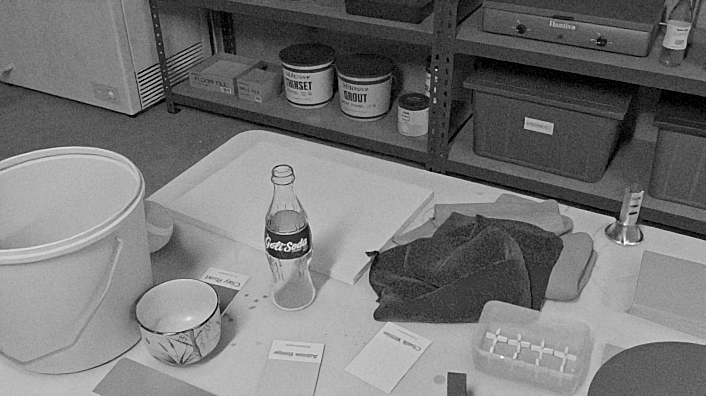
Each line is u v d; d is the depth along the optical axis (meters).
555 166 2.227
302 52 2.667
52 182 0.761
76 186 0.770
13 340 0.669
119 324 0.694
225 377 0.692
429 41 2.165
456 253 0.791
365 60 2.590
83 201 0.779
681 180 2.046
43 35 2.817
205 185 0.978
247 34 3.091
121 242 0.642
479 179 2.419
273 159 1.038
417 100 2.452
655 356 0.558
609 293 0.793
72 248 0.607
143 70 2.924
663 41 1.887
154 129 2.768
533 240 0.802
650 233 0.891
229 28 3.122
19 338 0.663
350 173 1.001
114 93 2.782
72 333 0.663
